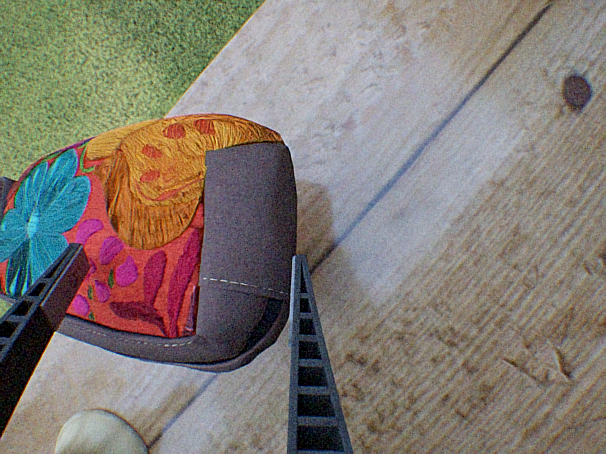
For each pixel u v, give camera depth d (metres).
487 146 0.240
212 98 0.267
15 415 0.289
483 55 0.241
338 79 0.254
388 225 0.249
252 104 0.263
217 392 0.264
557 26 0.234
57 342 0.283
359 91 0.252
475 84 0.242
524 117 0.237
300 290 0.136
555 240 0.233
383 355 0.248
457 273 0.242
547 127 0.235
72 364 0.281
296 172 0.258
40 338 0.123
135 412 0.273
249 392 0.260
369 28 0.252
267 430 0.258
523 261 0.236
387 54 0.250
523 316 0.236
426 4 0.247
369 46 0.252
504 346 0.237
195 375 0.266
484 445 0.237
